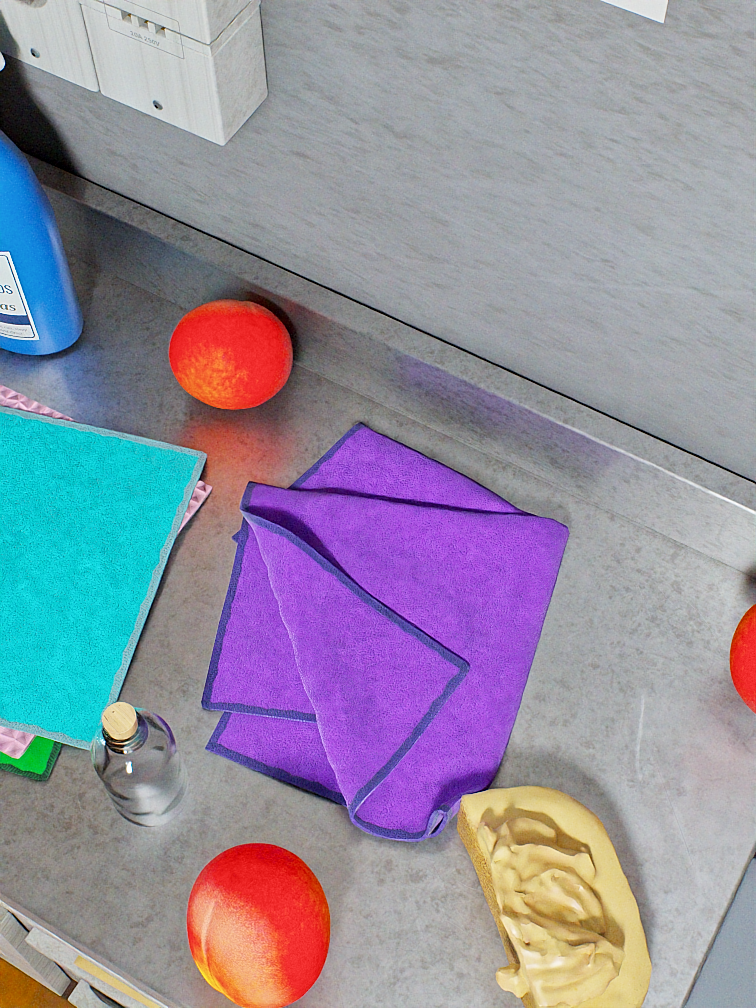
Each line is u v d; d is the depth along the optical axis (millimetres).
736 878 686
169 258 834
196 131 683
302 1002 657
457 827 698
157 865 692
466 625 747
